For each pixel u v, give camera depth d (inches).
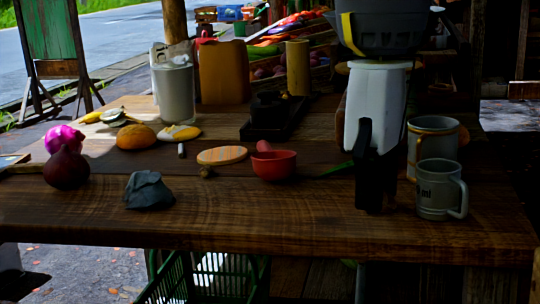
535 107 168.72
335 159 35.79
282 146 38.97
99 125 47.32
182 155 37.79
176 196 31.45
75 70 182.28
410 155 30.99
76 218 29.36
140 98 56.50
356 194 26.82
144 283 86.05
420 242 24.93
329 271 70.86
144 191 29.70
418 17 23.99
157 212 29.51
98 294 83.84
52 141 37.40
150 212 29.56
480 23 50.55
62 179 32.47
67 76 183.50
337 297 65.29
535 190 110.77
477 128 40.36
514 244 24.15
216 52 50.34
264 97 40.10
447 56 52.13
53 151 37.54
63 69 183.04
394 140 26.43
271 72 74.24
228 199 30.61
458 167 26.69
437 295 56.11
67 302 82.26
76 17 175.25
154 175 30.80
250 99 53.25
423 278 60.77
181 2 74.68
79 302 82.08
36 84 186.57
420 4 23.82
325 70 54.68
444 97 49.69
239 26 379.13
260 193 31.16
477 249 24.40
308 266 72.29
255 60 74.79
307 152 37.42
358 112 25.08
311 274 70.42
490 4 214.38
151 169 36.01
